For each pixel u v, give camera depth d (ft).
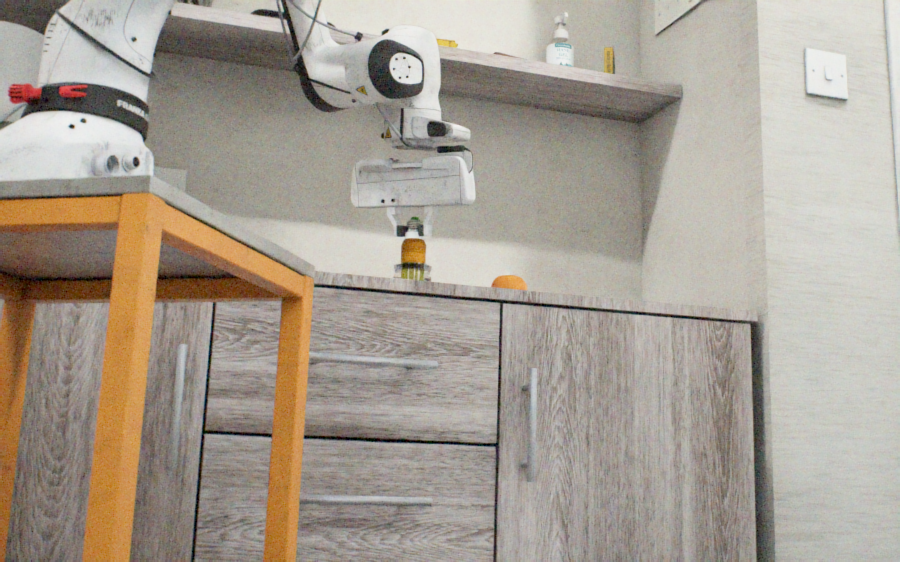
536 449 5.529
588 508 5.555
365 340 5.346
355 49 5.615
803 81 6.643
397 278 5.473
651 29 7.919
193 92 6.783
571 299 5.784
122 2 3.895
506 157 7.452
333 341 5.288
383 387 5.323
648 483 5.704
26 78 5.343
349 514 5.124
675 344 5.951
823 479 6.049
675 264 7.200
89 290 4.362
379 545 5.140
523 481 5.466
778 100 6.542
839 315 6.341
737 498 5.869
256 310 5.190
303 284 4.206
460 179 5.742
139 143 3.871
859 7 6.945
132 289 3.066
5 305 4.403
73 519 4.695
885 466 6.215
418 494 5.263
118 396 2.991
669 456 5.783
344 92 5.648
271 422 5.095
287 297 4.208
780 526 5.885
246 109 6.880
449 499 5.311
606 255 7.551
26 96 3.732
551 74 7.047
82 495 4.731
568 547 5.469
